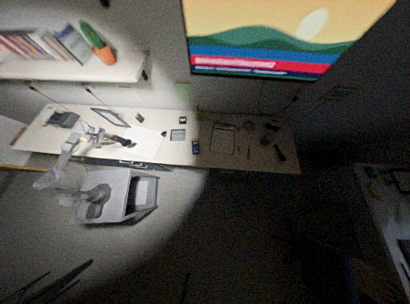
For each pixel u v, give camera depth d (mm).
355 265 1229
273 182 1705
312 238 945
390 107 849
